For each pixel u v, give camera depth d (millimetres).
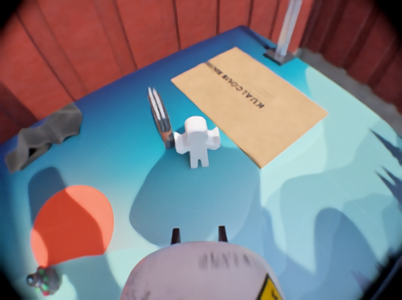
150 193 344
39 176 367
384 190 326
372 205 315
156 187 349
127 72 763
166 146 379
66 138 410
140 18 625
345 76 1294
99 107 451
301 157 368
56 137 406
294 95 441
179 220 319
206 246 88
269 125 402
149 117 429
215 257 81
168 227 314
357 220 304
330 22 1180
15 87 528
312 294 257
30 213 329
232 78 475
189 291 67
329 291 256
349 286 256
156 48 743
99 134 412
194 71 493
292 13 407
